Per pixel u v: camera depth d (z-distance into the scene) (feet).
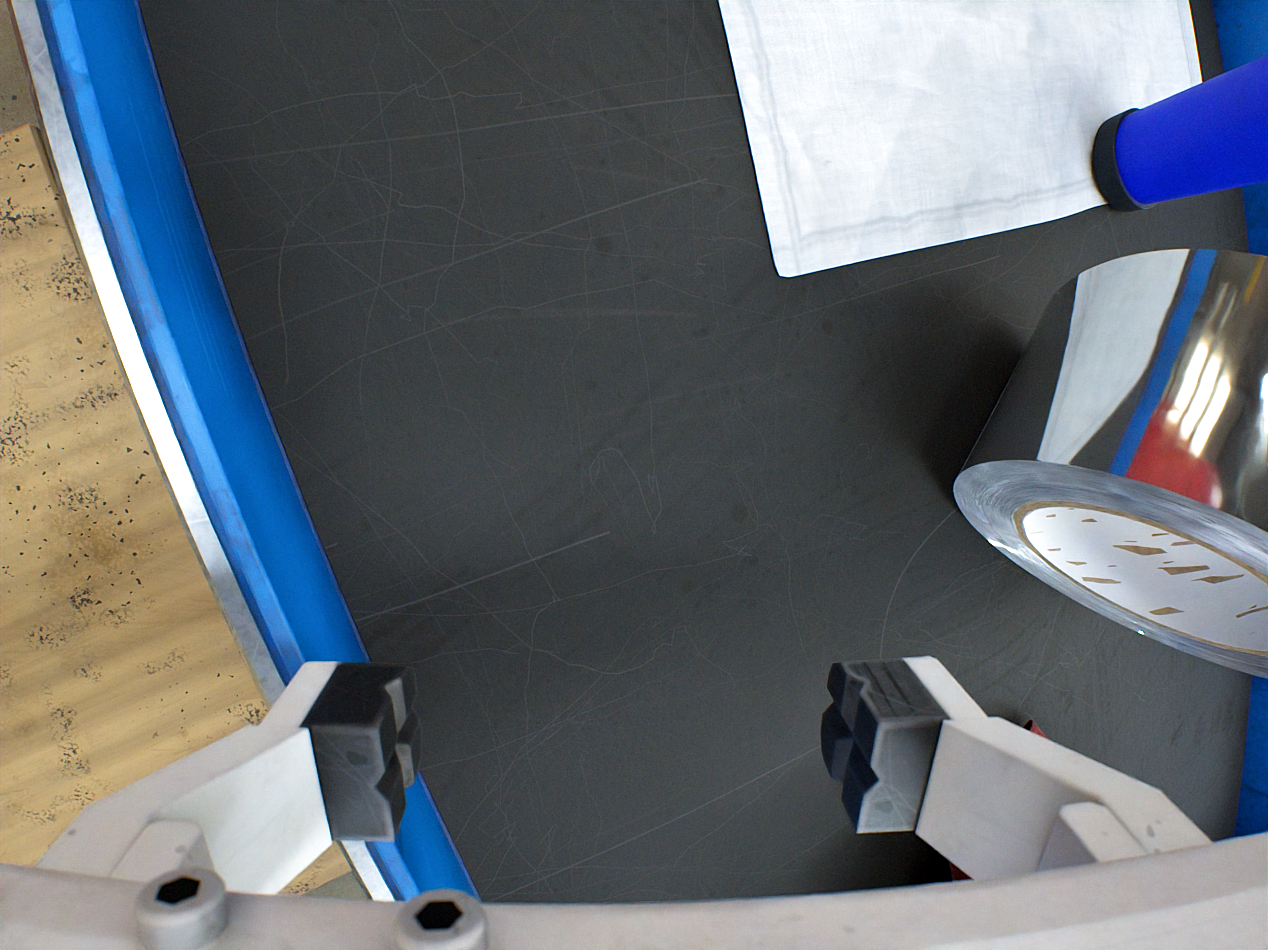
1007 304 0.694
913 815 0.271
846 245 0.607
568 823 0.597
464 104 0.477
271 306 0.453
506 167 0.495
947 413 0.683
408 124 0.466
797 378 0.612
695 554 0.601
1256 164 0.554
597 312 0.537
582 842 0.605
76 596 0.766
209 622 0.828
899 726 0.257
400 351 0.489
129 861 0.172
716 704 0.634
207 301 0.383
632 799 0.617
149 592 0.797
